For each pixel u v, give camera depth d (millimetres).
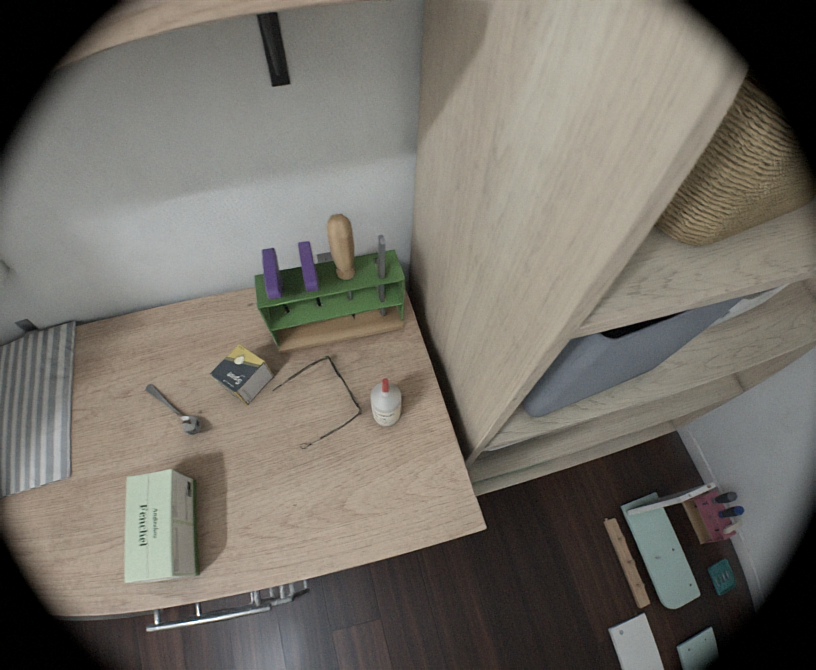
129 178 478
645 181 178
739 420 1177
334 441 562
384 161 571
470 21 301
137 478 455
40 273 552
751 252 350
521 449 979
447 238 500
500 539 1266
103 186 474
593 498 1334
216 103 434
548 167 255
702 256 343
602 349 420
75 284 595
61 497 503
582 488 1352
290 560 482
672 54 141
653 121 163
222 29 368
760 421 1096
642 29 151
